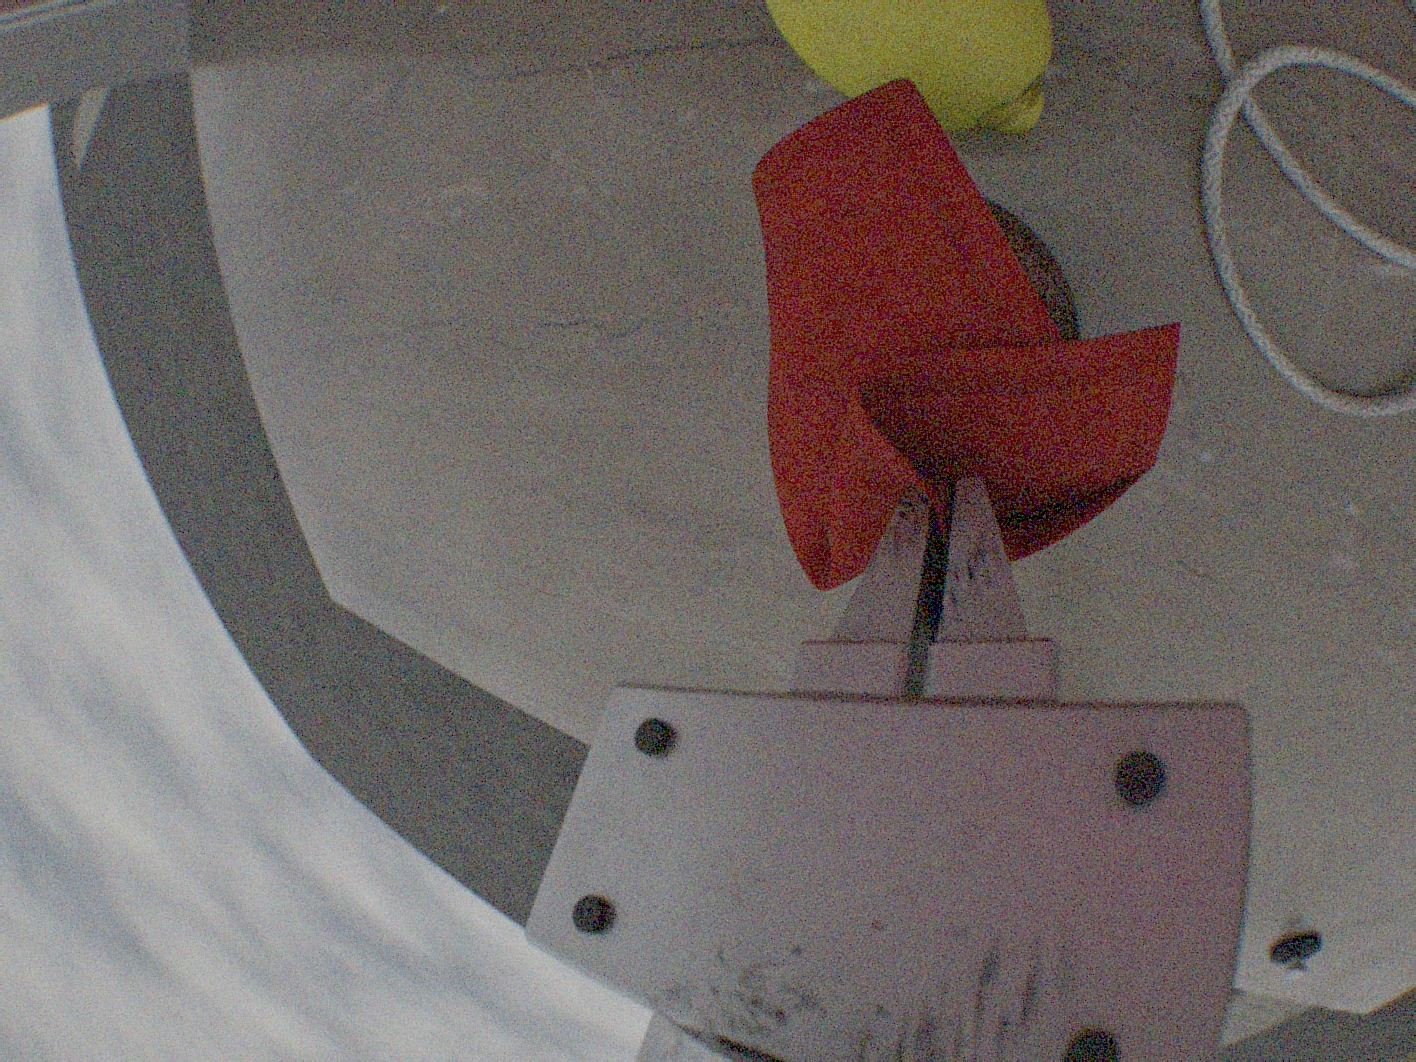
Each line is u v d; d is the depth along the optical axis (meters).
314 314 0.374
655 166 0.196
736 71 0.154
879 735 0.067
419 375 0.351
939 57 0.086
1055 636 0.225
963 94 0.094
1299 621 0.143
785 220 0.106
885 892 0.056
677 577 0.336
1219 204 0.091
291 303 0.383
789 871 0.064
